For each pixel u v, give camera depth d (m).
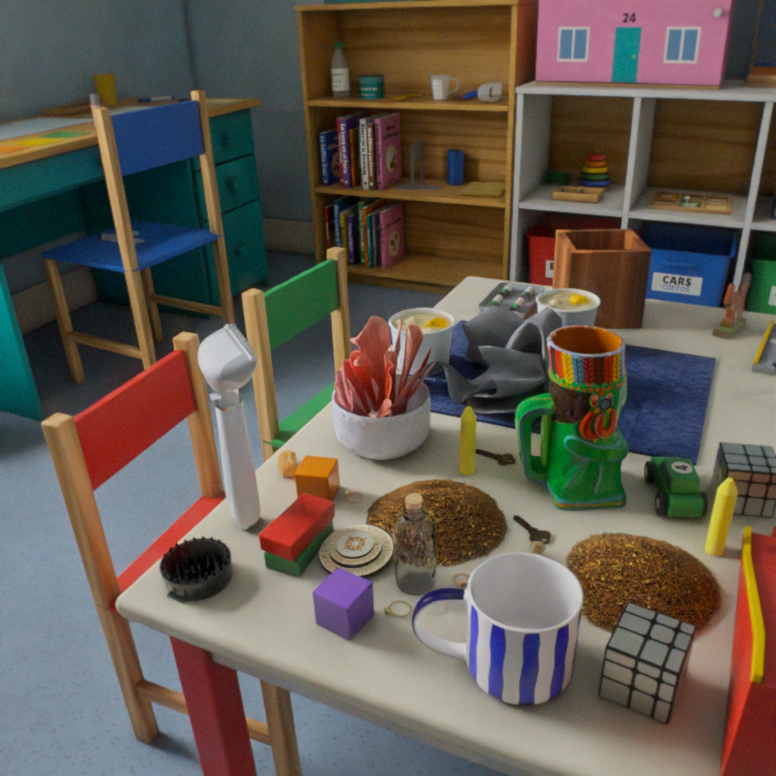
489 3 2.297
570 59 2.235
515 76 2.374
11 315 1.942
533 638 0.548
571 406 0.765
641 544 0.707
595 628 0.660
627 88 2.182
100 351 2.501
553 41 2.233
